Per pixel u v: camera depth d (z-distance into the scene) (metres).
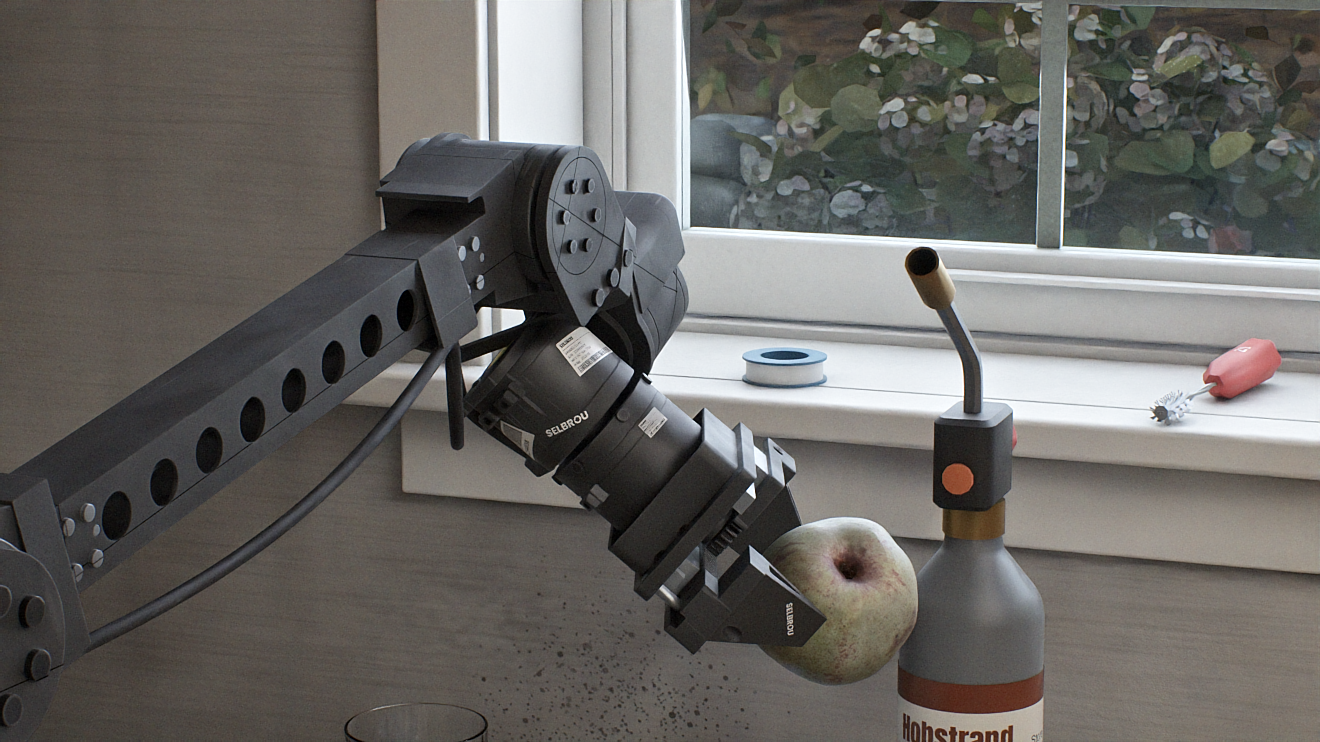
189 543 1.912
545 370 1.203
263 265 1.853
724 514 1.186
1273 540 1.641
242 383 0.985
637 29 1.891
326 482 1.018
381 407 1.842
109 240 1.890
